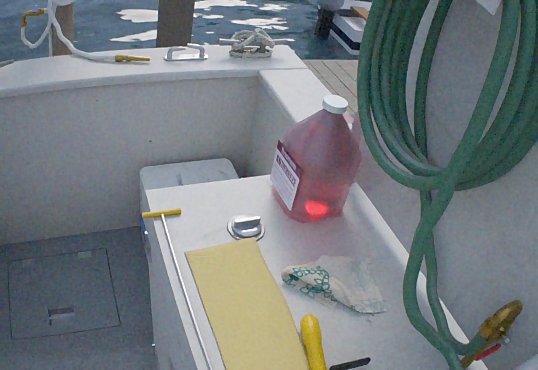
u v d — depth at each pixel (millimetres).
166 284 834
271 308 777
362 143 1008
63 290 1635
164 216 899
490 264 698
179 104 1651
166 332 971
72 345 1467
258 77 1652
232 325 736
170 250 836
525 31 456
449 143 760
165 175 1702
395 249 950
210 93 1673
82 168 1656
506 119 514
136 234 1939
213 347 700
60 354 1424
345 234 958
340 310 804
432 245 801
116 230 1932
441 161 785
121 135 1635
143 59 1527
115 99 1525
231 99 1730
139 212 1930
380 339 769
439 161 789
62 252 1772
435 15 705
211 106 1715
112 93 1505
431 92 784
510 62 610
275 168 969
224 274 815
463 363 716
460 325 774
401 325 800
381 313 814
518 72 480
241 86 1707
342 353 735
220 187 997
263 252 878
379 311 814
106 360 1460
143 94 1560
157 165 1741
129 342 1539
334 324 778
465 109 714
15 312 1494
